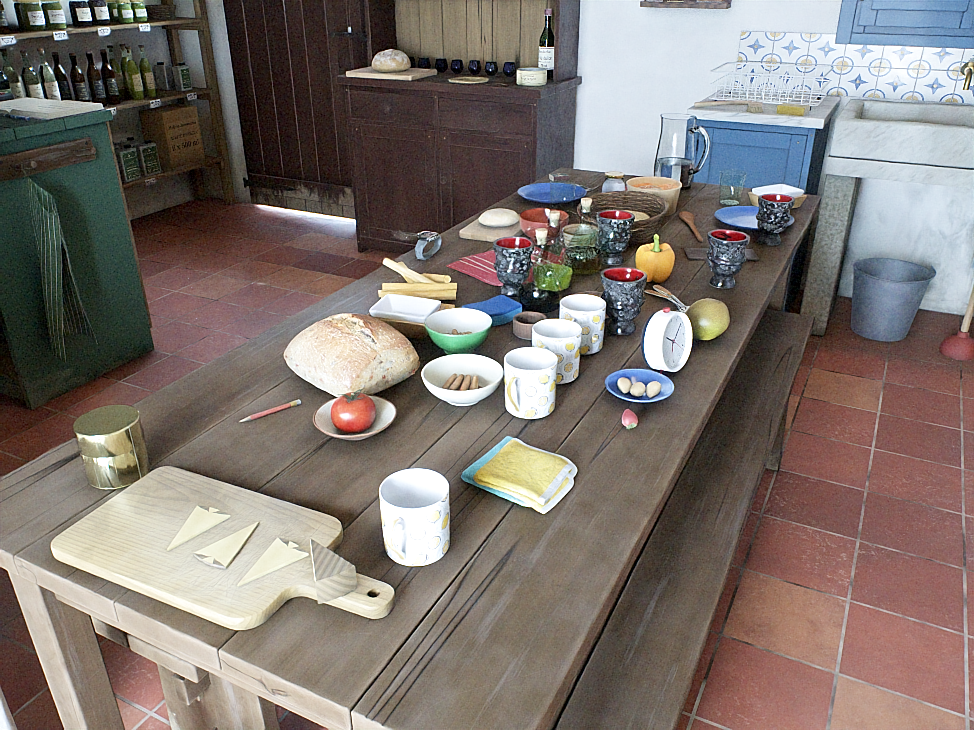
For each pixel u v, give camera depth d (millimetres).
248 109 4735
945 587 1985
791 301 3477
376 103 3820
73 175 2744
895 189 3383
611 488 1073
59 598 1096
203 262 4116
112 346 3030
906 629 1863
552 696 774
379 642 836
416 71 3795
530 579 918
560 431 1202
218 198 5195
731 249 1652
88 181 2799
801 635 1849
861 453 2516
